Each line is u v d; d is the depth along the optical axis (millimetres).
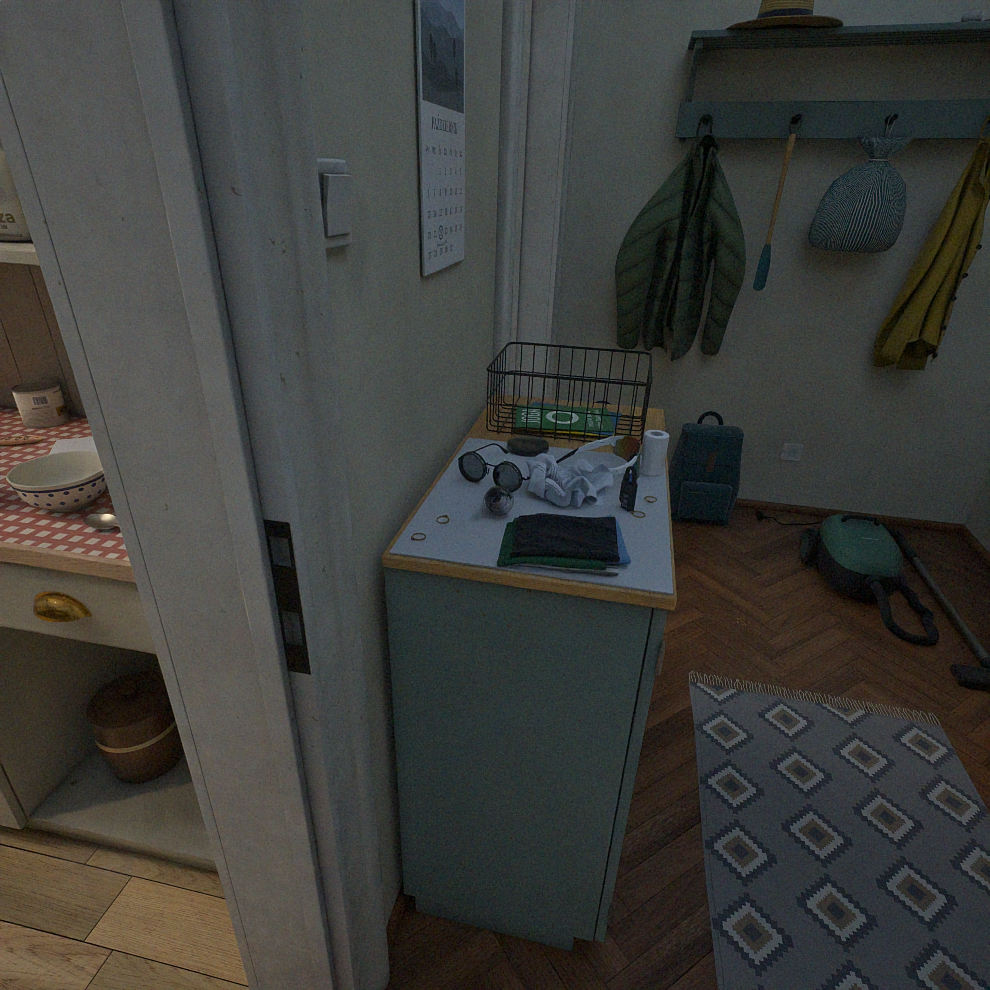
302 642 700
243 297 510
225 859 917
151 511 638
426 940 1282
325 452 675
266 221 531
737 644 2116
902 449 2747
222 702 755
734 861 1441
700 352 2742
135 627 1001
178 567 667
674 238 2362
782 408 2775
